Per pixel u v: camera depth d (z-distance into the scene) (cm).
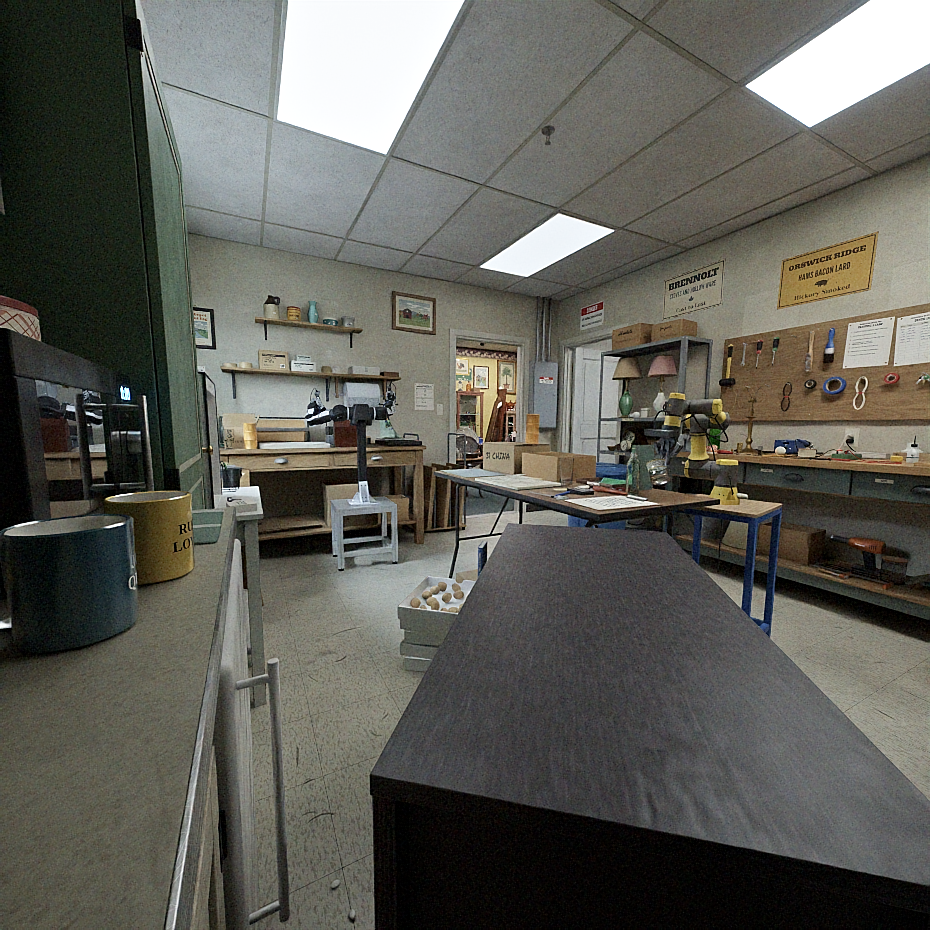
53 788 21.2
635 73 183.5
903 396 249.0
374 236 342.2
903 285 249.1
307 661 194.0
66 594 33.0
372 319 413.5
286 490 393.3
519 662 58.9
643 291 407.2
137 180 80.2
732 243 332.4
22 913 15.9
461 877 43.9
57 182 75.1
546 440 529.7
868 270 262.1
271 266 368.4
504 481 219.5
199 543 62.9
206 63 180.4
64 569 32.8
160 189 94.6
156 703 27.5
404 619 187.9
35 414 43.3
